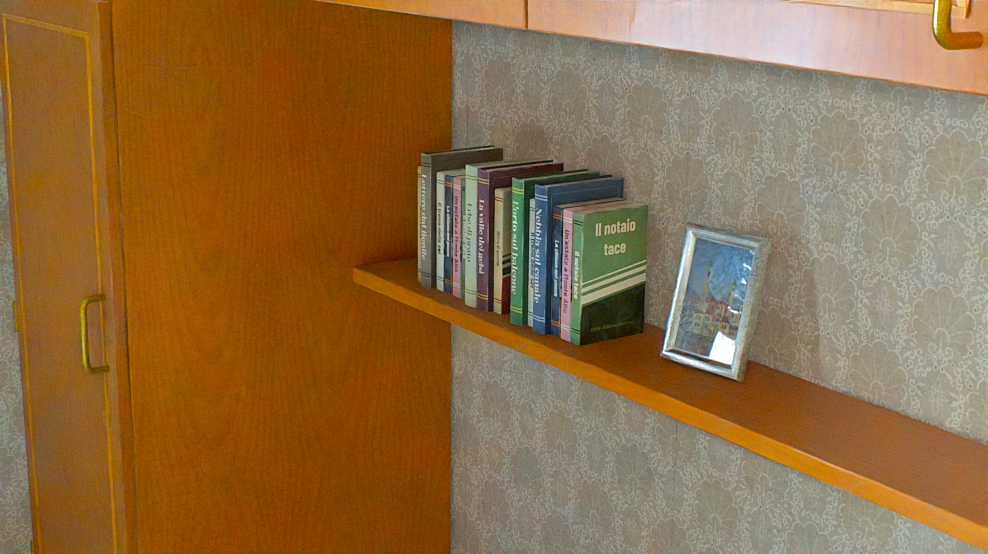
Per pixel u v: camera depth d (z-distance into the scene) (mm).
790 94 1897
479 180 2176
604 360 1995
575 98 2253
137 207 2232
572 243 2038
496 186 2172
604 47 2182
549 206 2060
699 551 2160
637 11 1197
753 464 2044
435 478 2650
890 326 1815
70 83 2268
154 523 2357
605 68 2187
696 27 1144
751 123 1960
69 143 2306
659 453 2204
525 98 2355
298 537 2514
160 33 2196
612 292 2066
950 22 915
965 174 1695
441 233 2299
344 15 2359
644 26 1192
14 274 2623
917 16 974
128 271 2245
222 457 2401
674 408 1850
